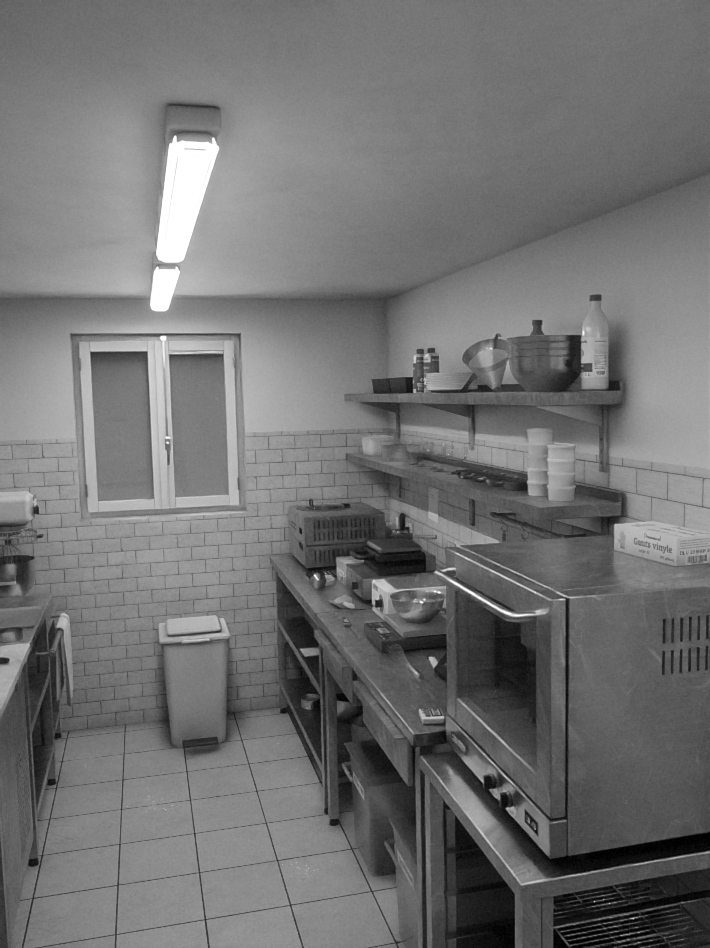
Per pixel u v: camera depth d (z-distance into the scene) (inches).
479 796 79.31
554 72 54.92
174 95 57.60
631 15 46.71
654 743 67.57
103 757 168.73
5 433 173.85
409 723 92.02
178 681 170.26
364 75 54.71
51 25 46.35
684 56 52.72
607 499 101.00
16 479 175.19
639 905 70.54
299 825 140.54
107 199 87.54
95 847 135.09
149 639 184.88
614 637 65.79
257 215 97.05
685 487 88.11
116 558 181.57
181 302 179.89
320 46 49.97
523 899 65.32
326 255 126.61
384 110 61.64
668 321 89.63
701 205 83.58
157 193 85.42
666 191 88.93
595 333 96.57
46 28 46.71
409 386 153.81
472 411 142.94
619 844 67.66
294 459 188.95
